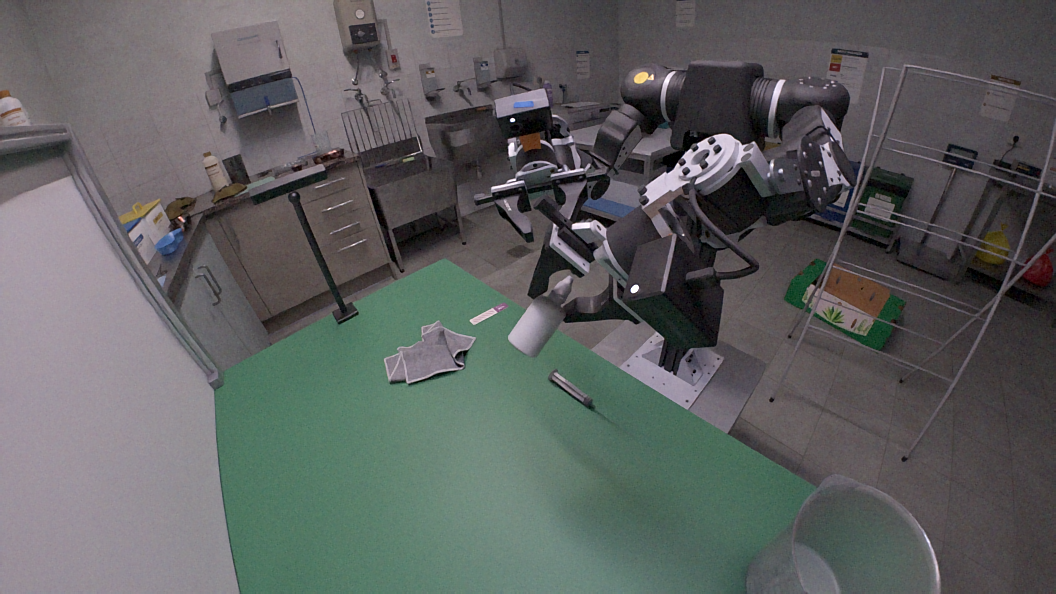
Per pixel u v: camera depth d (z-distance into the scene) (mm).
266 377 681
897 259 1966
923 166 1882
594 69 3462
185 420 465
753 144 195
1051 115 1048
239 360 1104
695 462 469
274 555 378
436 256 2576
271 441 543
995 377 1072
